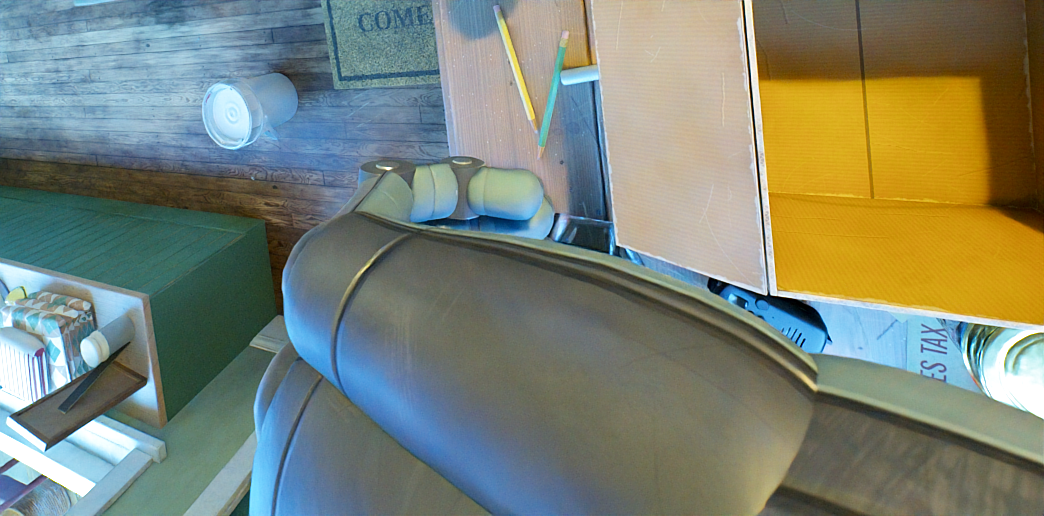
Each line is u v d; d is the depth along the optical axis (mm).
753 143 260
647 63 297
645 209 309
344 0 1643
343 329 60
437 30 488
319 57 1722
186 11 1984
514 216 125
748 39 260
